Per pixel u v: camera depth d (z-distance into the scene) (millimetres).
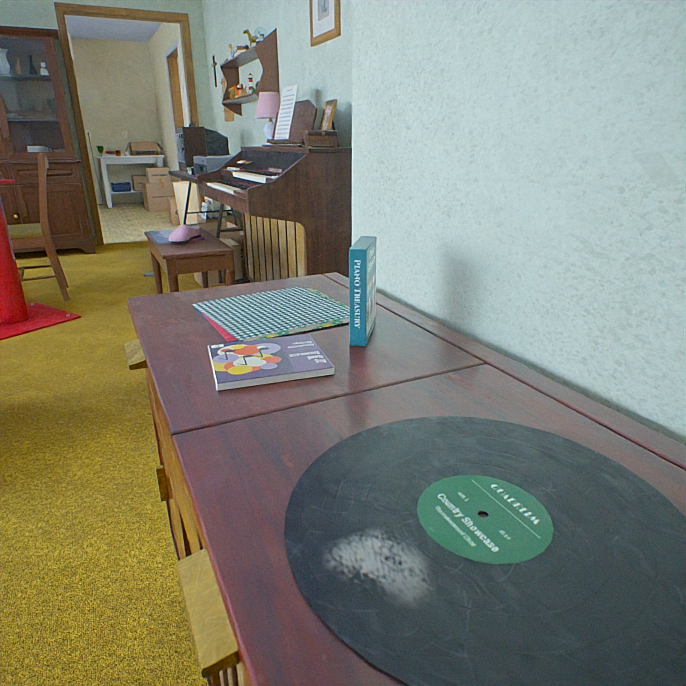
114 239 5540
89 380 2266
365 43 932
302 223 2452
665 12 467
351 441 493
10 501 1506
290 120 2854
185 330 792
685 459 463
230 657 300
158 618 1132
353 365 663
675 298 501
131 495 1526
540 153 619
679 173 479
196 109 5203
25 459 1705
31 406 2048
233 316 839
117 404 2056
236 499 418
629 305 547
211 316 842
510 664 282
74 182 4593
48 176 4502
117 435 1839
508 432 505
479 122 704
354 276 689
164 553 1310
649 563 348
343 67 2654
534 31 599
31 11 4429
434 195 821
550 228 624
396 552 359
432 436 499
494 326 744
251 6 3729
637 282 534
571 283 610
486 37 667
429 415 541
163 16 4831
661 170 494
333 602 321
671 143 481
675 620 307
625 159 524
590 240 577
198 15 4963
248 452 480
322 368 631
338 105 2771
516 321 702
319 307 880
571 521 387
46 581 1230
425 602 321
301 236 2561
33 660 1043
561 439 492
